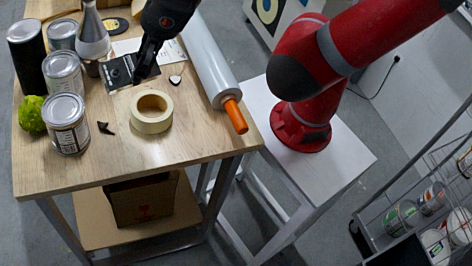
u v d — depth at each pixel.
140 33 1.047
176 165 0.790
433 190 1.635
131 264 1.408
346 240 1.712
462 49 1.632
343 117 2.300
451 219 1.495
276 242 1.124
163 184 1.117
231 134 0.872
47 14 1.023
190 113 0.885
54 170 0.696
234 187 1.779
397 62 2.153
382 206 1.698
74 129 0.670
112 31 1.016
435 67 1.862
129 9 1.118
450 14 1.647
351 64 0.550
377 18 0.476
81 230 1.258
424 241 1.378
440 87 1.856
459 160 1.172
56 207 0.848
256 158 1.926
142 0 1.055
